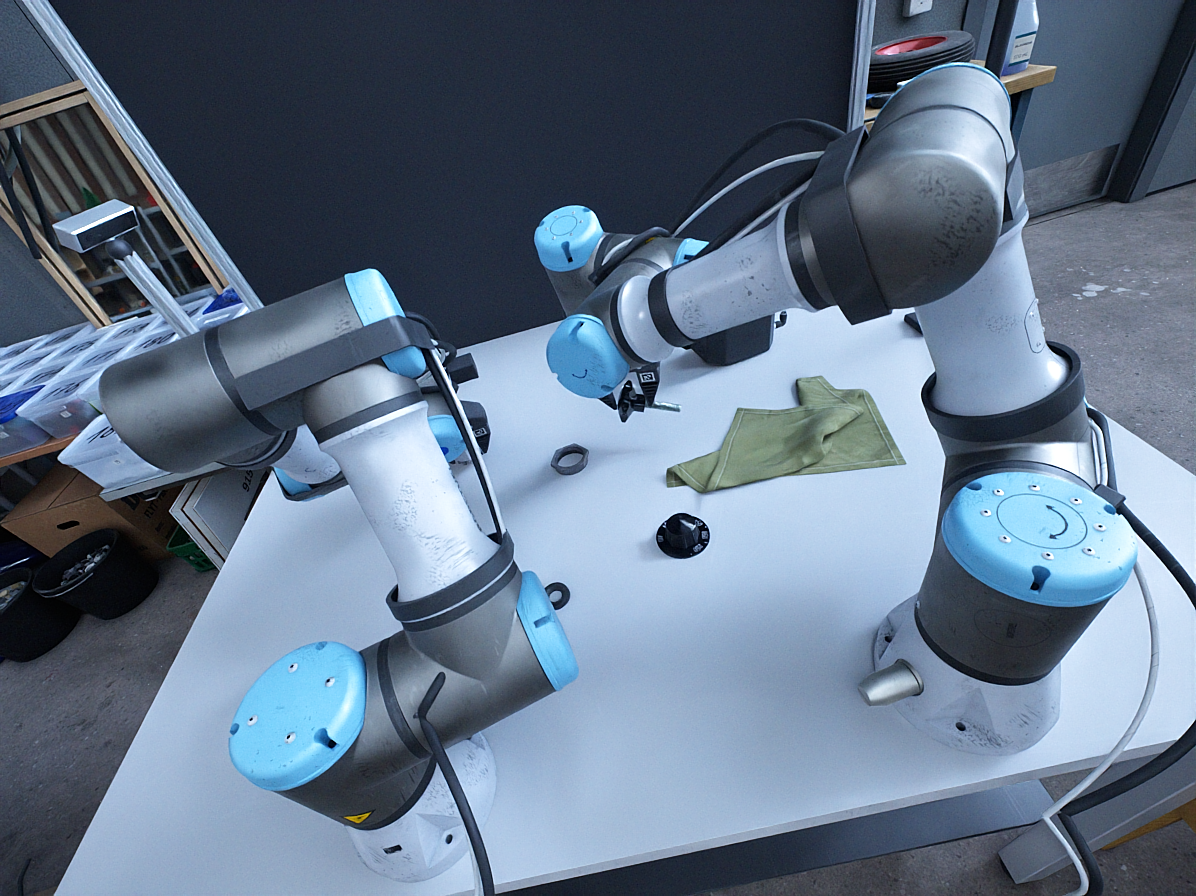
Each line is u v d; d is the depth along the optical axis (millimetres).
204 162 840
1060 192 2581
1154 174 2473
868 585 519
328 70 785
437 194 912
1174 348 1807
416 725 337
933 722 403
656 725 469
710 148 919
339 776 328
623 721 478
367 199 904
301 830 474
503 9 765
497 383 970
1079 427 357
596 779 448
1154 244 2263
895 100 304
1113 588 283
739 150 397
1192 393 1654
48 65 1660
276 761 308
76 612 2107
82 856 503
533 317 1084
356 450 323
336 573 704
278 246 935
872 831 877
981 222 222
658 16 792
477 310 1059
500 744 489
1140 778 337
